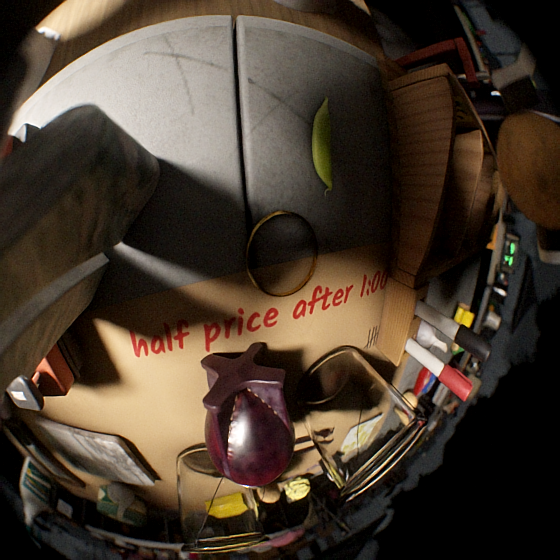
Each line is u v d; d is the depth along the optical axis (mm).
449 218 198
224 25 73
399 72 116
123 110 76
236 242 137
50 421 94
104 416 134
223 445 104
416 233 154
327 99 115
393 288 198
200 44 76
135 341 129
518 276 22395
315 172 140
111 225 72
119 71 60
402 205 163
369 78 123
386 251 193
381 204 172
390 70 113
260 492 250
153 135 93
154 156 96
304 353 193
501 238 694
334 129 133
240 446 107
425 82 82
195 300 139
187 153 106
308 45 98
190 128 101
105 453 130
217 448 111
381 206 173
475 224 222
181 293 133
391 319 206
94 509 1193
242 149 124
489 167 153
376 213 173
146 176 80
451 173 173
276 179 132
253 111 110
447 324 137
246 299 153
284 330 175
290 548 2363
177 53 73
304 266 162
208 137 107
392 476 4159
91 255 67
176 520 1840
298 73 107
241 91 103
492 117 296
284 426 127
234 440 109
